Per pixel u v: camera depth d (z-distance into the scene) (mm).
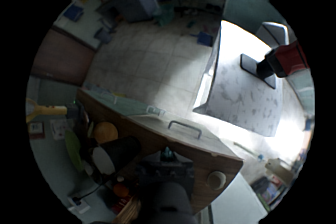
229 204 270
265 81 190
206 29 929
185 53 991
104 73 1239
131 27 1205
